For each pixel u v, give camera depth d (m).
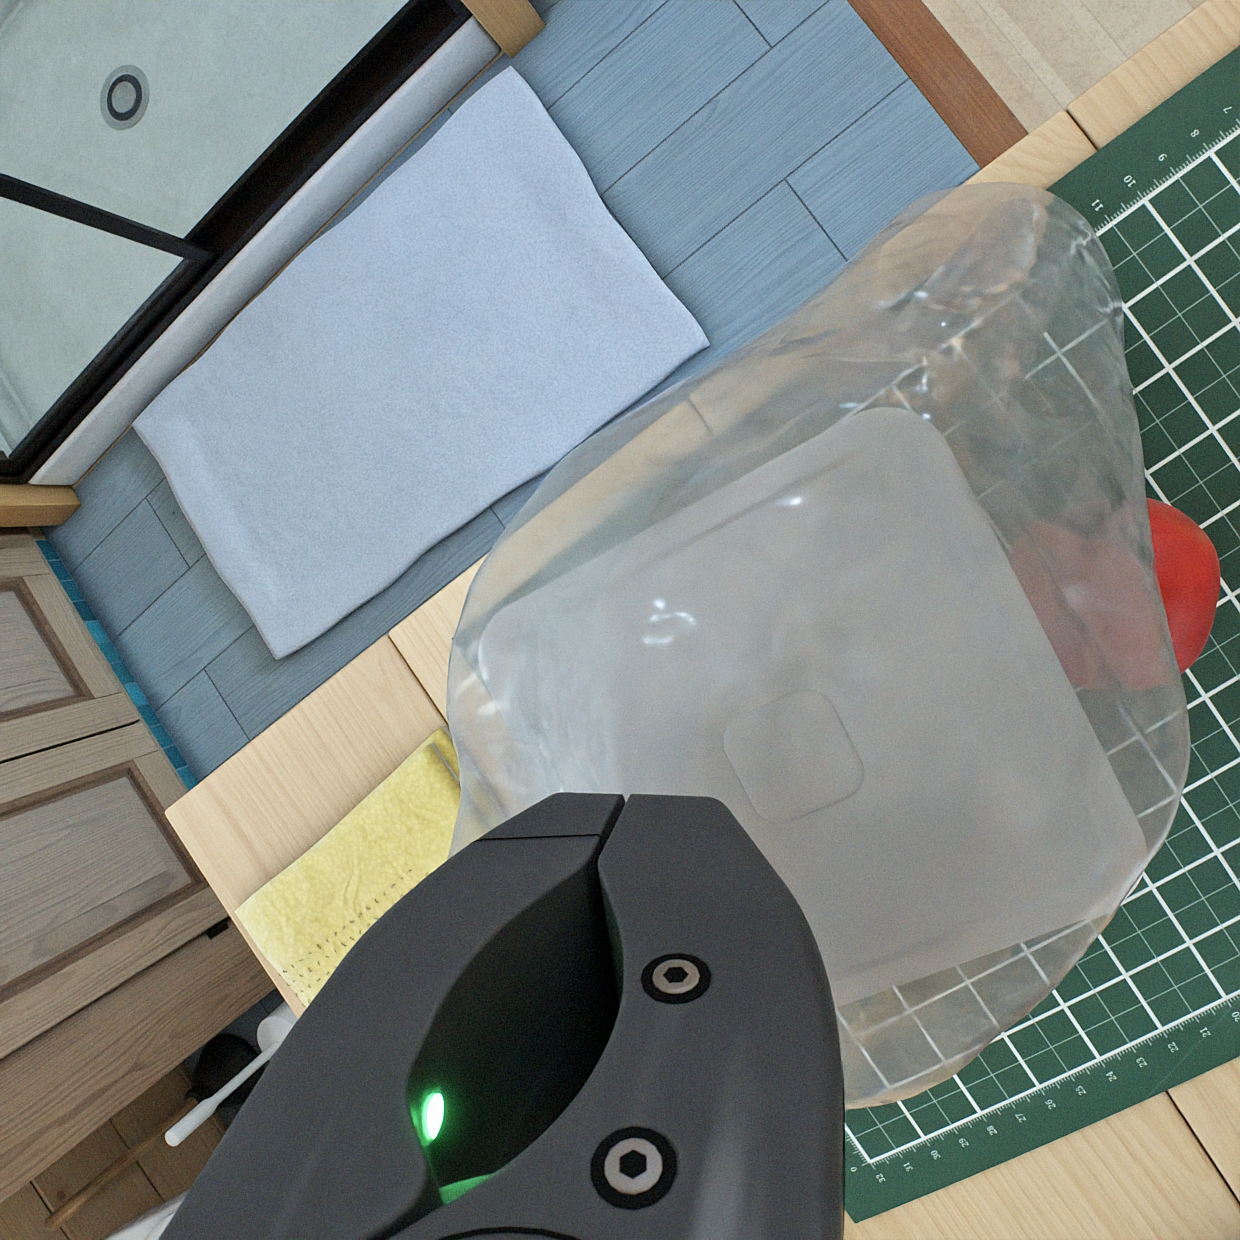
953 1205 0.344
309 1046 0.097
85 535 1.563
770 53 1.144
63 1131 1.028
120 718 1.450
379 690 0.389
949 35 1.084
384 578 1.374
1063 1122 0.325
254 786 0.414
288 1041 0.098
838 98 1.128
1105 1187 0.326
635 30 1.190
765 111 1.156
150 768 1.442
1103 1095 0.320
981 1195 0.340
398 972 0.107
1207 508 0.288
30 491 1.469
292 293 1.361
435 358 1.317
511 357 1.284
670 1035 0.094
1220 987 0.304
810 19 1.125
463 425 1.318
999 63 1.072
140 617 1.548
